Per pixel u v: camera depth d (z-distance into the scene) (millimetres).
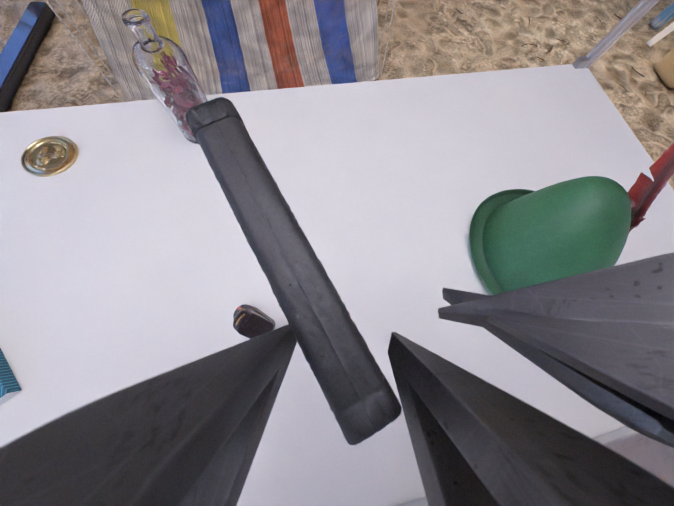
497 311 75
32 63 1329
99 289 336
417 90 502
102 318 325
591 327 59
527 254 339
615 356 54
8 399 290
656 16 1976
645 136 1542
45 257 343
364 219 402
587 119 516
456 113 491
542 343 64
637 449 314
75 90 1298
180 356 319
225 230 377
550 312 66
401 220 407
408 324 356
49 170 379
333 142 444
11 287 328
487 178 448
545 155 476
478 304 79
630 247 427
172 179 396
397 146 453
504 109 505
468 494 53
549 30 1801
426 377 62
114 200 377
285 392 316
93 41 1412
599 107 531
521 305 71
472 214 422
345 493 289
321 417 311
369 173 430
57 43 1385
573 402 341
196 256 361
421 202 421
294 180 414
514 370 348
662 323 52
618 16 1932
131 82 675
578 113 520
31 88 1281
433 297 371
